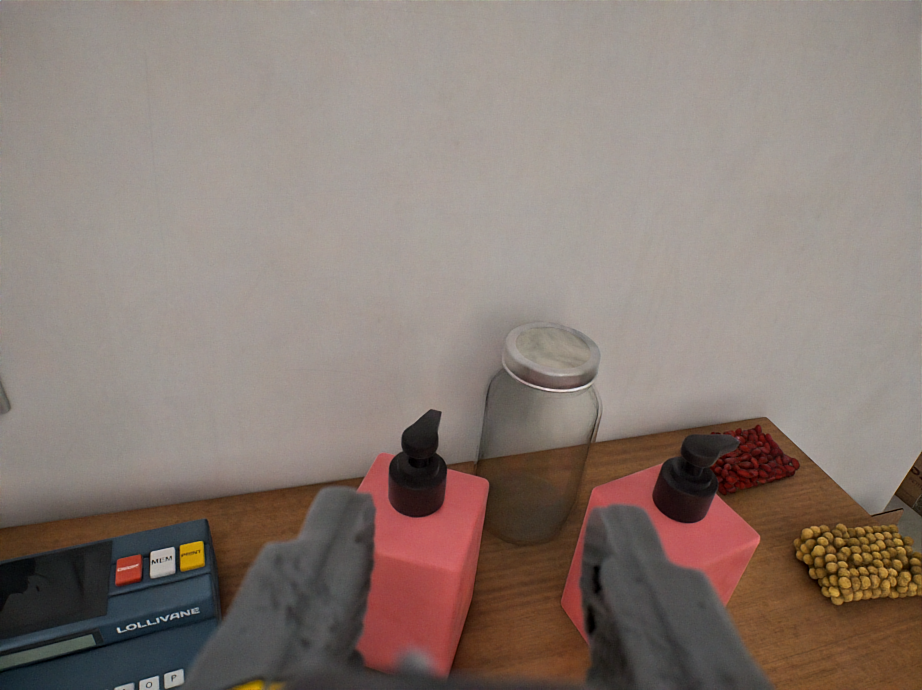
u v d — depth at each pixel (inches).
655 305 21.95
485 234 18.42
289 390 19.39
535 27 15.61
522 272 19.54
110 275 15.87
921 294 26.10
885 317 26.22
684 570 4.01
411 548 13.65
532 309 20.45
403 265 18.19
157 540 16.39
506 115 16.64
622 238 19.95
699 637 3.39
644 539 4.39
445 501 14.66
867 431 30.79
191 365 17.93
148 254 15.87
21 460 17.98
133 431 18.55
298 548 4.00
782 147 19.84
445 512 14.41
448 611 14.04
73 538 18.83
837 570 18.95
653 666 3.21
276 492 21.16
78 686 13.85
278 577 3.69
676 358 23.76
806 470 24.50
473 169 17.20
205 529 16.85
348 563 3.95
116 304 16.32
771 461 23.52
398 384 20.52
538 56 16.03
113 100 13.79
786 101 18.95
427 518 14.15
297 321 18.17
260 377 18.83
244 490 21.06
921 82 20.05
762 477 23.12
